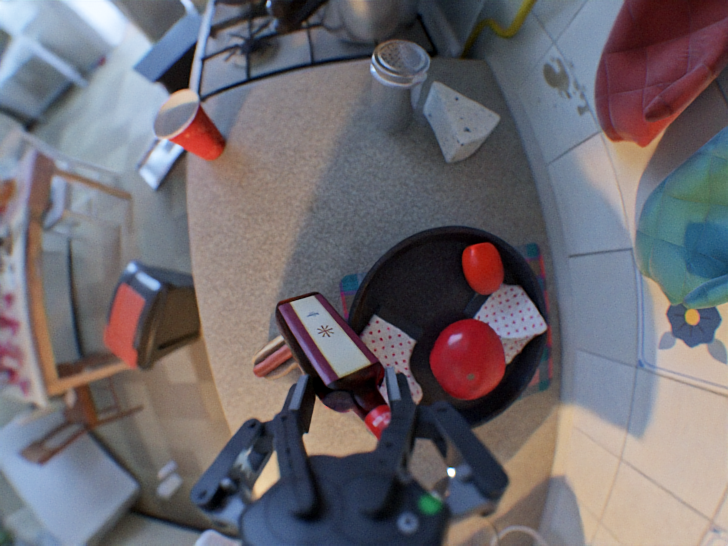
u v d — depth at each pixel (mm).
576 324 318
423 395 344
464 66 354
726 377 80
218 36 413
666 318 158
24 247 512
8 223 497
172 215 1260
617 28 93
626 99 126
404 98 265
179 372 1250
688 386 121
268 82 355
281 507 73
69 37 844
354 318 312
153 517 1214
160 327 833
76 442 1040
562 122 259
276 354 315
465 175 352
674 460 115
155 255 1258
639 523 127
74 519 603
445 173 352
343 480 85
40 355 554
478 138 286
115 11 1065
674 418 131
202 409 1247
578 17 147
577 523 244
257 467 109
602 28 128
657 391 162
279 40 411
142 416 1248
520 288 326
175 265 1257
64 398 792
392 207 352
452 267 346
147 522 1091
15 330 461
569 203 296
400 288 346
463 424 104
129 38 1282
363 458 96
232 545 192
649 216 145
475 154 352
